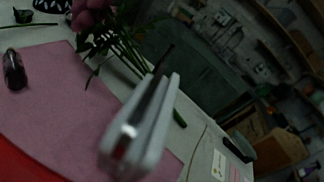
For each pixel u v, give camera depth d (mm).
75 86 227
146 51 1889
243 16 1562
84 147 172
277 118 1298
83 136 182
